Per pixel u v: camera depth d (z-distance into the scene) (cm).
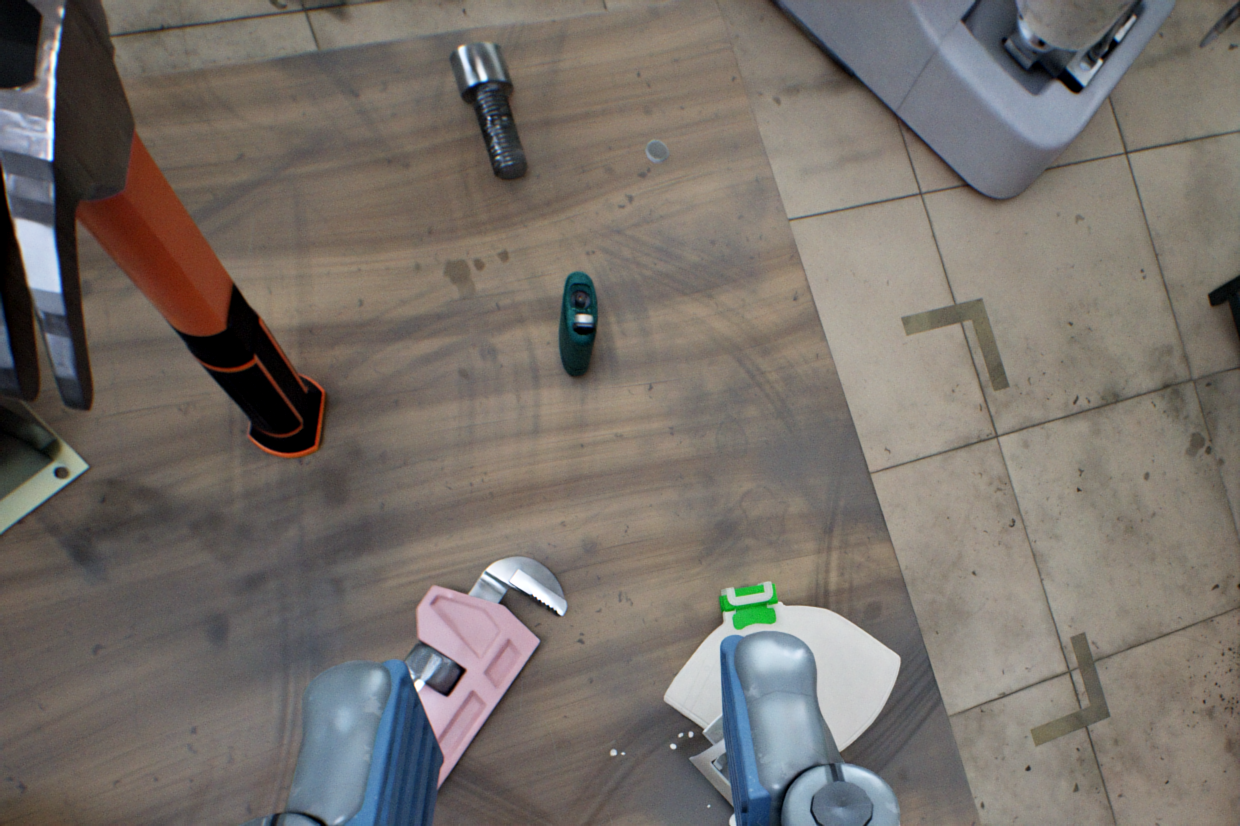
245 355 42.4
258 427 52.2
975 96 143.7
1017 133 145.1
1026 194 165.6
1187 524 173.8
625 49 60.9
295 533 55.2
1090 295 168.8
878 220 157.8
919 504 159.1
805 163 154.4
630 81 61.0
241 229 54.6
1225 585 176.0
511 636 56.4
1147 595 171.2
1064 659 166.3
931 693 66.2
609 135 60.6
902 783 65.5
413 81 57.3
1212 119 176.8
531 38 59.3
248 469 54.6
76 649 52.1
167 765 53.3
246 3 131.9
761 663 13.9
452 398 57.7
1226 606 176.0
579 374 59.0
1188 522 173.9
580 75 60.1
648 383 61.1
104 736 52.4
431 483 57.3
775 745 13.1
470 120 58.2
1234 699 176.2
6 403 46.6
